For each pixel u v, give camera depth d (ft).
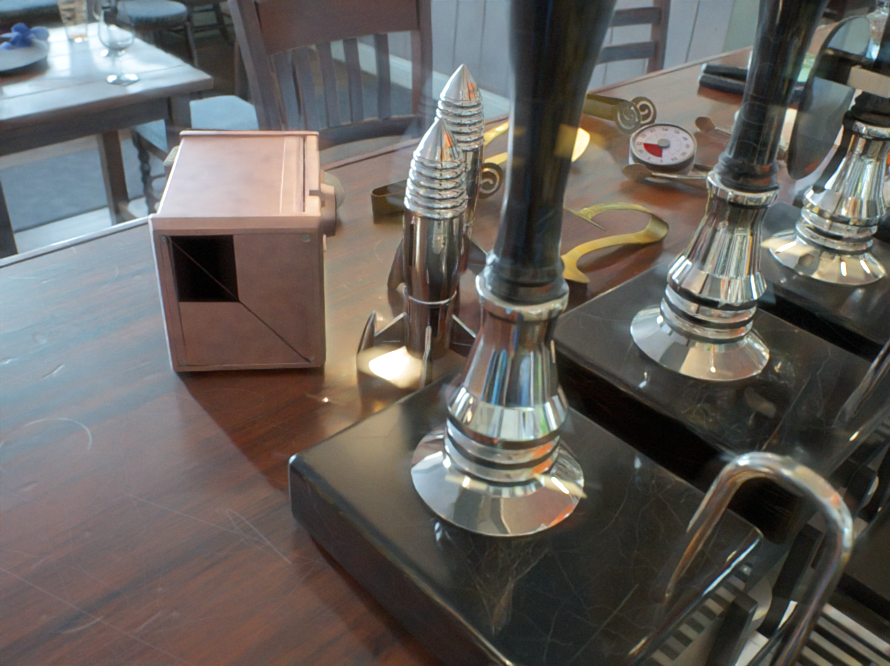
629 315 2.151
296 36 5.133
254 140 2.354
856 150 2.239
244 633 1.511
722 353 1.950
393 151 3.436
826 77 2.214
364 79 15.353
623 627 1.357
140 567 1.619
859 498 2.456
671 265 1.968
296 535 1.711
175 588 1.583
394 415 1.768
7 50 7.731
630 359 1.988
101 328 2.275
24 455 1.852
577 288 2.602
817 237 2.375
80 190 10.870
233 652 1.477
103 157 9.157
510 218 1.288
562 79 1.136
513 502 1.519
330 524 1.594
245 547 1.677
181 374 2.129
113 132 9.040
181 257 1.936
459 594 1.394
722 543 1.520
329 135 5.539
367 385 2.137
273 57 5.020
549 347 1.421
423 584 1.417
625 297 2.225
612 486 1.628
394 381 2.157
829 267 2.361
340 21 5.350
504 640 1.324
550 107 1.164
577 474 1.622
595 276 2.671
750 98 1.694
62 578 1.584
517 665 1.292
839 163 2.287
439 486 1.557
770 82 1.651
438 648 1.444
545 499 1.538
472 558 1.460
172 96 7.423
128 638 1.486
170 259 1.935
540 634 1.337
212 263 1.955
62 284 2.449
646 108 3.771
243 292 2.011
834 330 2.229
